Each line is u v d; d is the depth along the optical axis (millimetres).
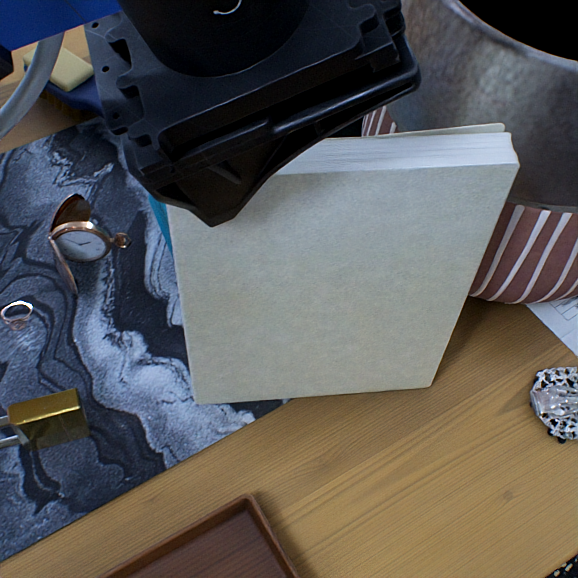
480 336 535
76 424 461
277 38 239
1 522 451
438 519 465
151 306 535
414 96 424
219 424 490
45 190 586
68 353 513
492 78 378
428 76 408
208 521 440
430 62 403
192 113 243
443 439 493
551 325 542
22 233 564
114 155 608
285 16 236
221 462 478
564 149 387
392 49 242
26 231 565
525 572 450
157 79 252
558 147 387
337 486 473
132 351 515
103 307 533
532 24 548
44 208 577
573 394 510
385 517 464
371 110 268
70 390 454
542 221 424
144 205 582
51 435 462
